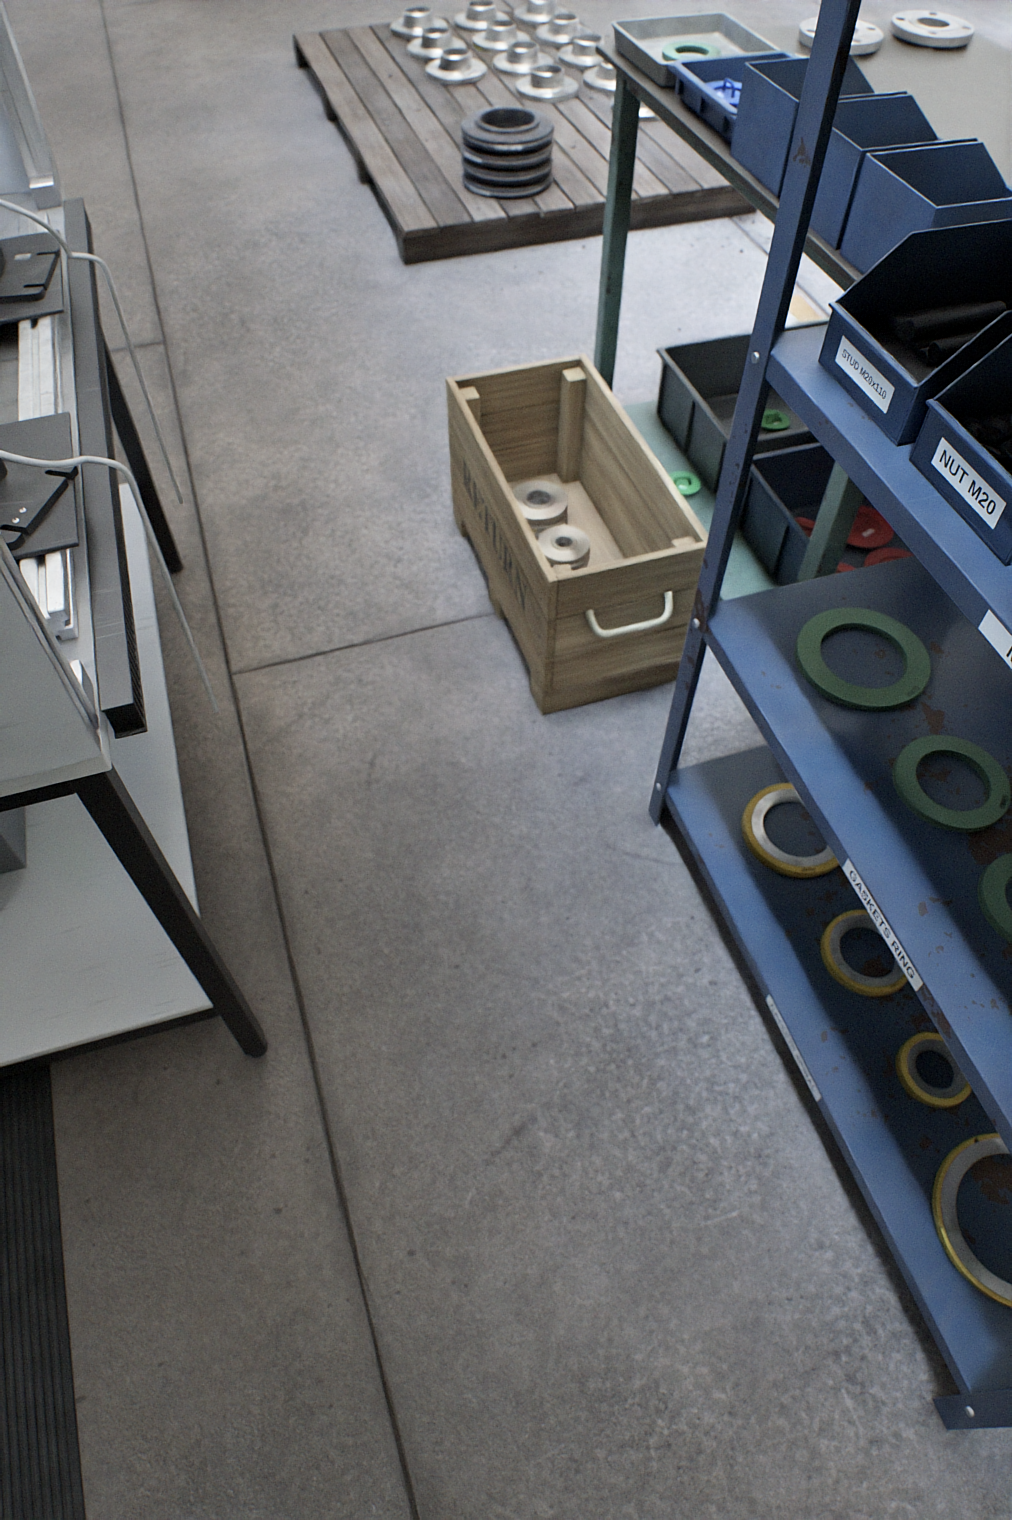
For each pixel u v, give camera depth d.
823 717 1.208
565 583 1.592
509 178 2.876
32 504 0.936
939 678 1.247
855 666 1.258
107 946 1.335
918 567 1.371
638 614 1.714
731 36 1.681
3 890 1.385
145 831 0.980
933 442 0.837
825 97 0.785
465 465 1.949
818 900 1.503
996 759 1.170
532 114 2.883
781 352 0.979
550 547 1.946
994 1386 1.115
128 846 0.962
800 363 0.968
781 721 1.204
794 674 1.250
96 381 1.164
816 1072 1.343
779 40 1.716
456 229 2.854
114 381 1.724
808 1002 1.405
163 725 1.565
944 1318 1.160
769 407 2.258
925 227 1.067
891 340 0.927
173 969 1.316
